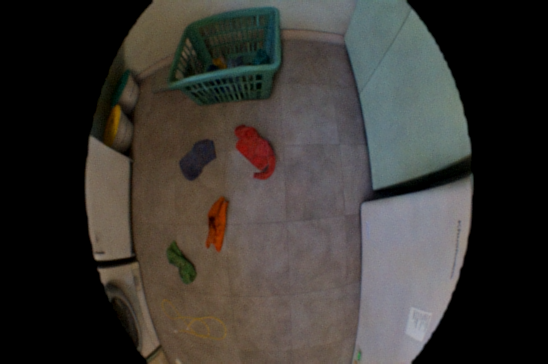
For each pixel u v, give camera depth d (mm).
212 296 858
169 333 804
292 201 925
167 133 956
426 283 332
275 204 922
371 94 775
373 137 815
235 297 862
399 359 318
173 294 847
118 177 722
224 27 877
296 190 932
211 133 958
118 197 717
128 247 771
